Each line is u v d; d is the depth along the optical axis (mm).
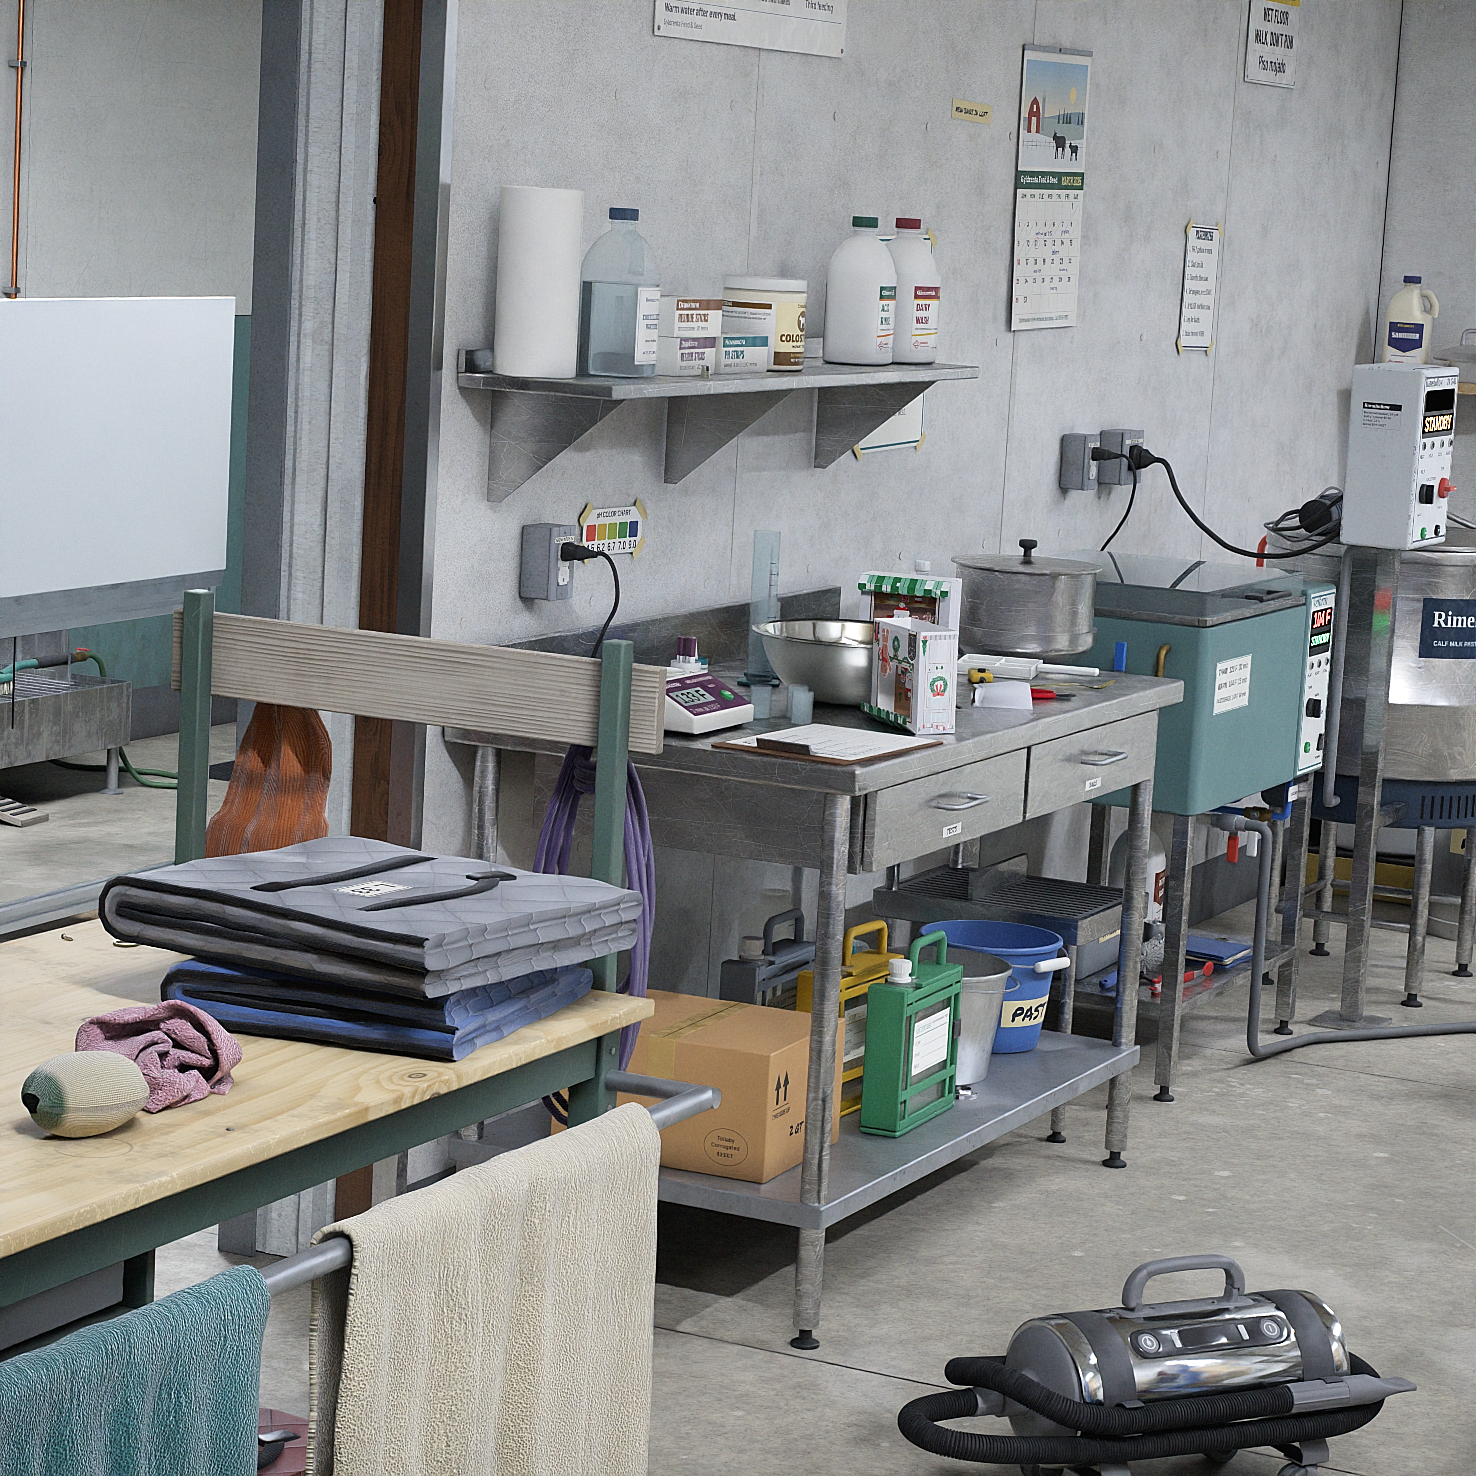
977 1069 6313
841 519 6899
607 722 3810
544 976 3724
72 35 10188
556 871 6073
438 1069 3472
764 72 6401
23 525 7156
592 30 5856
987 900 6913
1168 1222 6347
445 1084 3452
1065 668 6505
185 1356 2922
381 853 3841
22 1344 3058
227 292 10987
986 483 7496
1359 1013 7947
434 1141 5821
